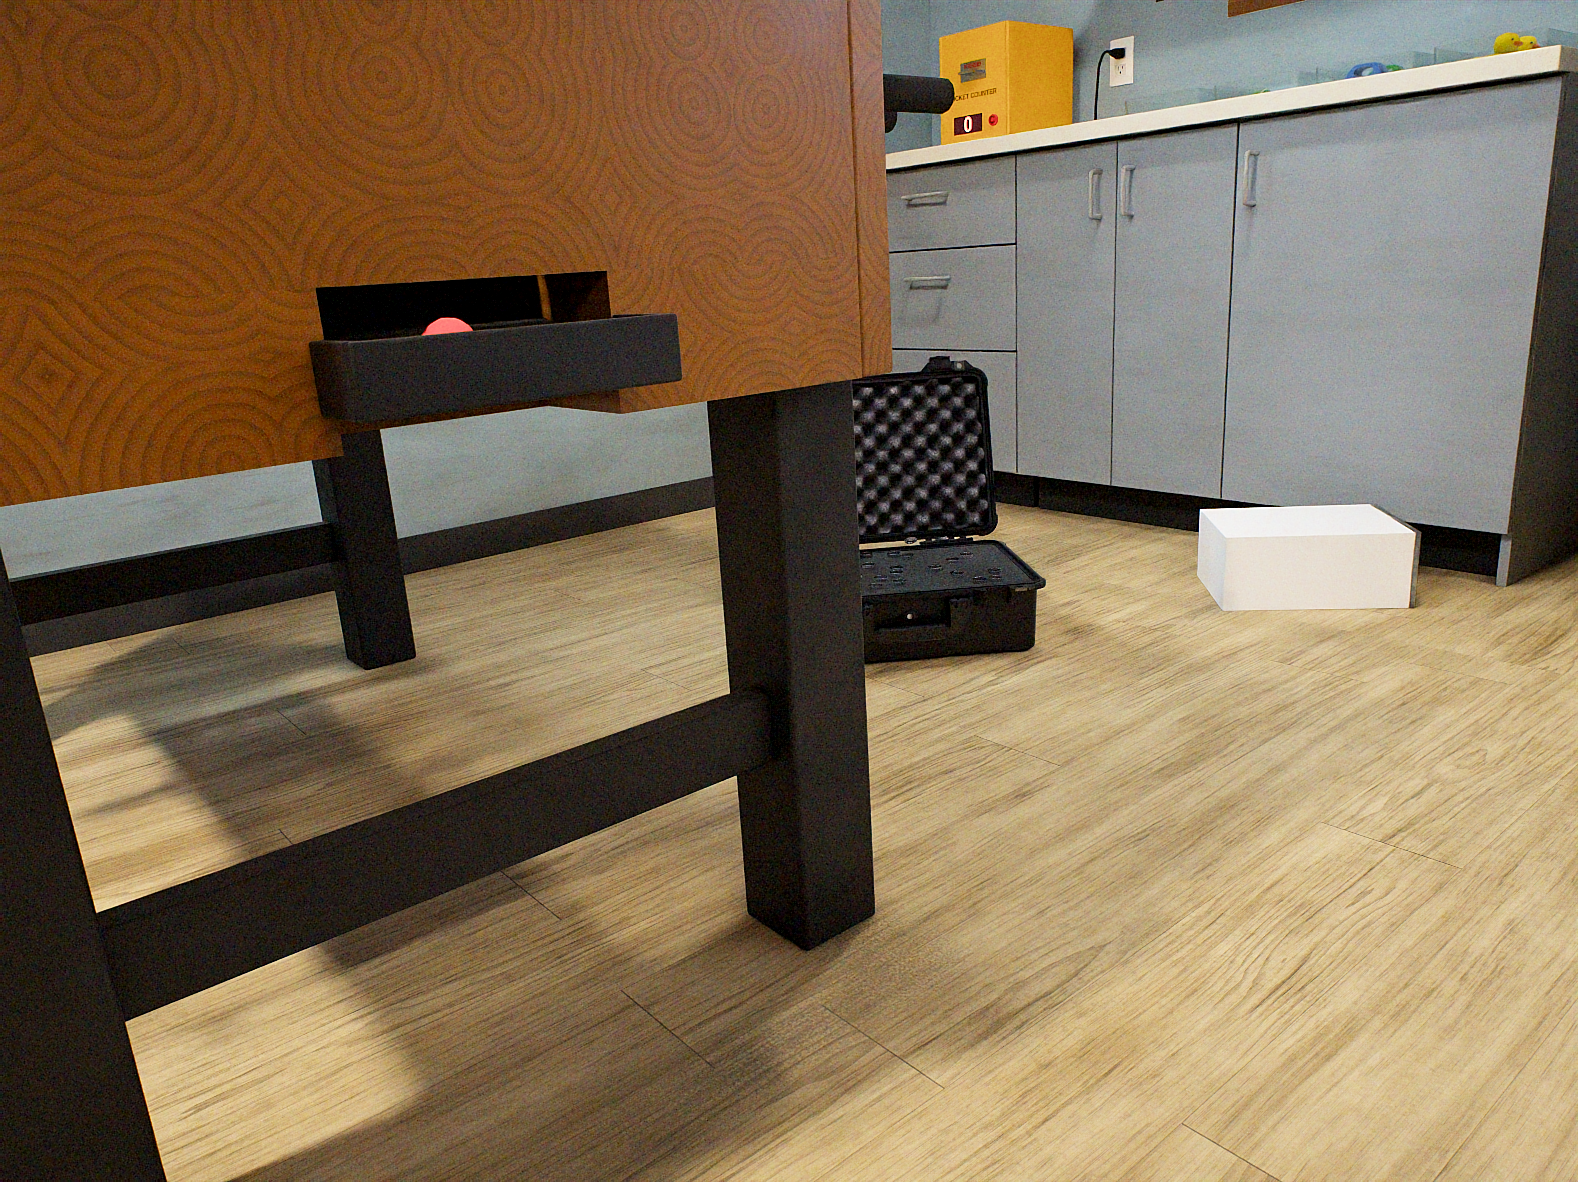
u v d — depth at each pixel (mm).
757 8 829
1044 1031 986
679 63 796
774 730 1074
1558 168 1897
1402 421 2154
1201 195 2361
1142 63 2959
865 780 1127
